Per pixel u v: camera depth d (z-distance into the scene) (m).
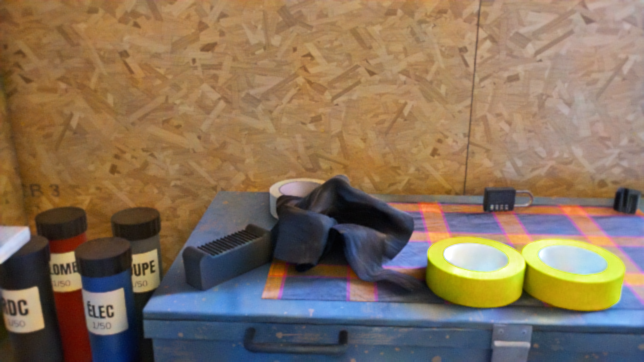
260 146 1.204
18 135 1.223
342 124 1.181
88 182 1.249
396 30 1.117
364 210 0.860
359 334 0.707
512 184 1.204
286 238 0.808
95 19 1.138
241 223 0.961
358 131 1.184
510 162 1.189
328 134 1.189
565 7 1.089
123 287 1.021
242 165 1.220
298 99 1.169
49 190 1.259
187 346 0.732
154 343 0.733
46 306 1.047
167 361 0.740
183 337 0.721
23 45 1.162
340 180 0.841
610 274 0.716
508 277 0.710
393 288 0.760
